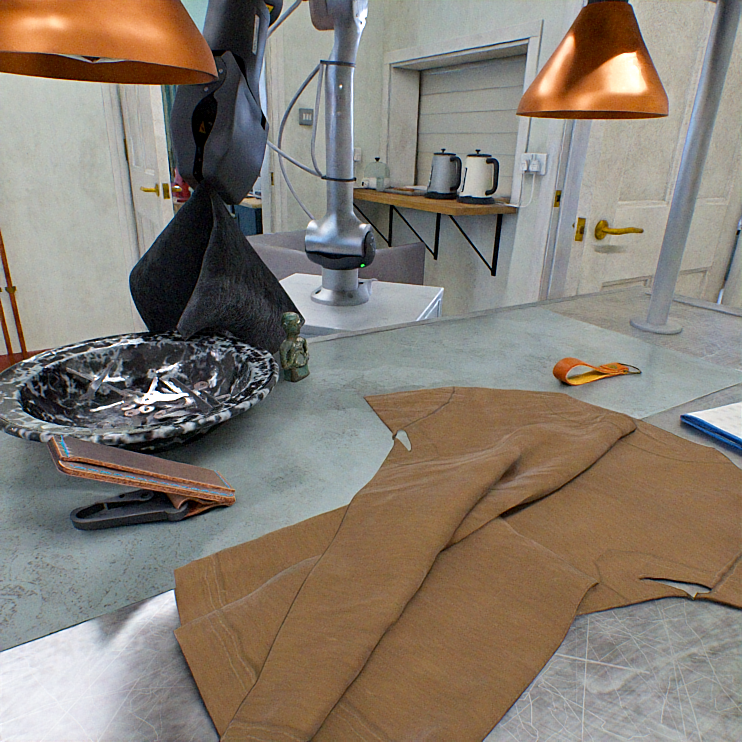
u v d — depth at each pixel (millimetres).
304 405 529
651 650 279
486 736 233
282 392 555
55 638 275
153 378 544
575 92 534
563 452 431
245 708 238
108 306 2969
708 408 552
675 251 758
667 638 286
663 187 1570
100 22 288
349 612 276
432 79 3304
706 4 1406
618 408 544
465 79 3077
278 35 2951
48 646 270
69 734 231
